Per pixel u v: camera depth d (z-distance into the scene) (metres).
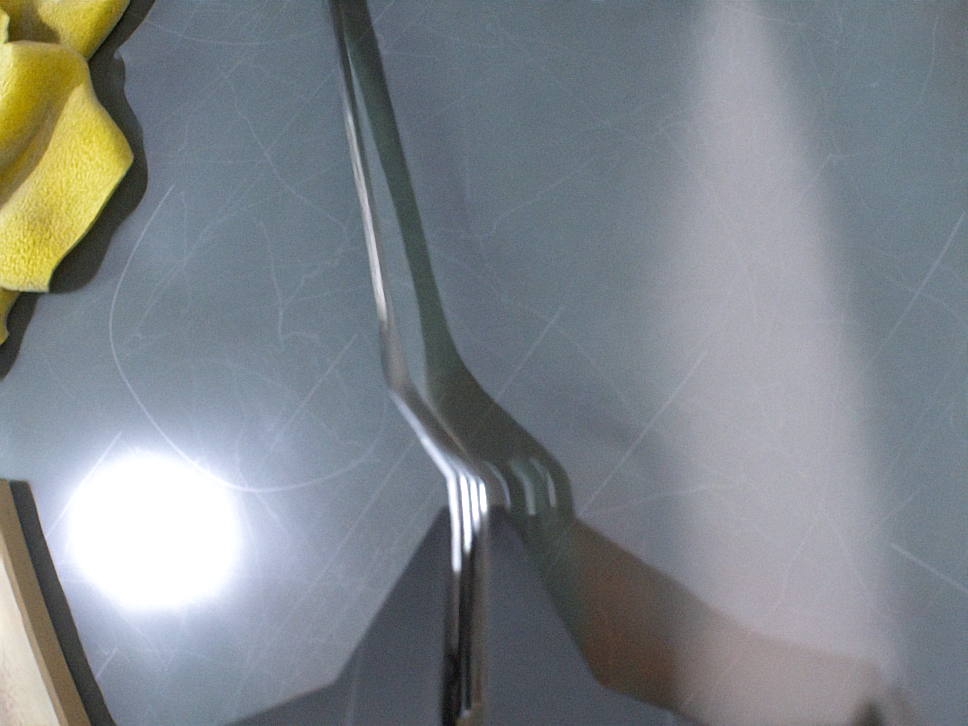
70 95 0.189
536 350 0.161
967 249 0.149
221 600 0.161
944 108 0.157
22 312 0.189
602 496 0.152
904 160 0.156
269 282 0.176
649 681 0.142
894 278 0.151
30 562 0.169
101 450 0.174
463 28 0.183
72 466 0.175
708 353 0.155
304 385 0.168
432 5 0.187
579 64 0.175
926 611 0.135
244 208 0.182
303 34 0.192
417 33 0.185
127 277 0.184
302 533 0.161
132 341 0.180
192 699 0.157
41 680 0.152
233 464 0.167
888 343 0.148
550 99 0.174
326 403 0.167
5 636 0.156
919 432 0.143
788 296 0.154
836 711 0.134
